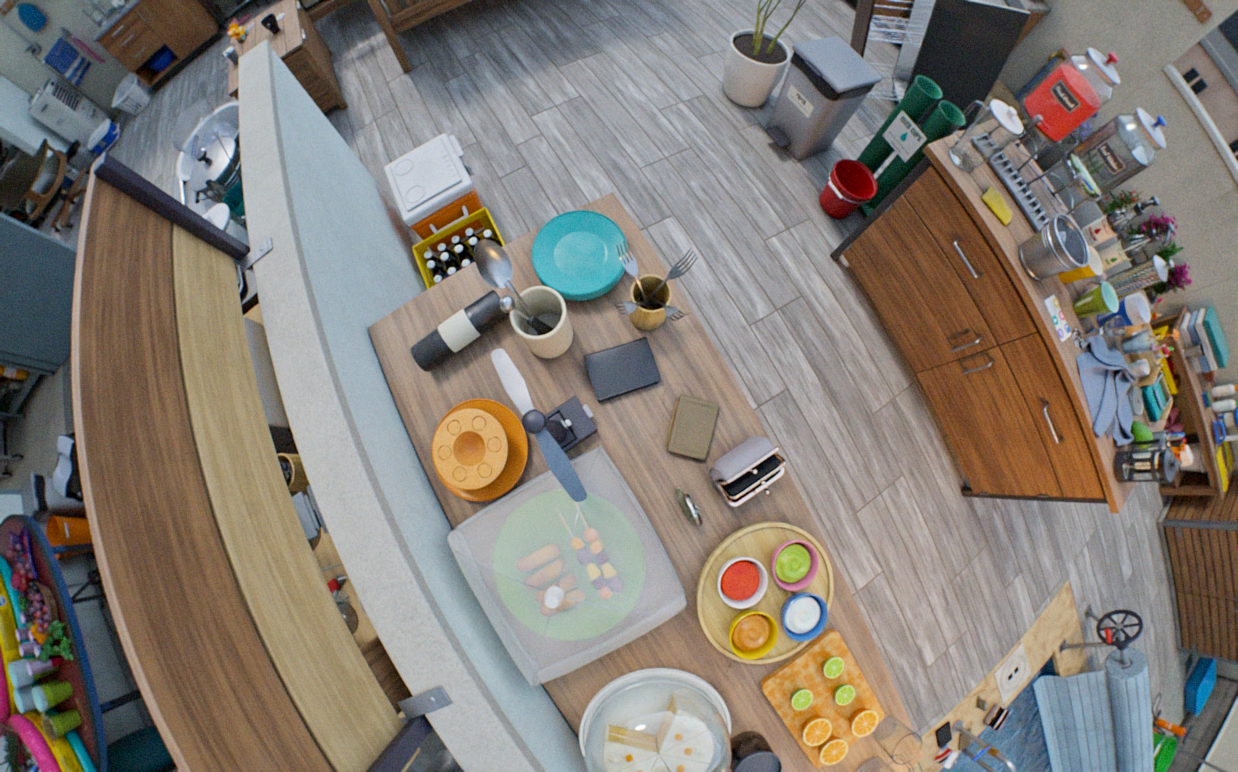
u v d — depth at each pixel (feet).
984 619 4.459
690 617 2.228
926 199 3.354
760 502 2.340
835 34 6.341
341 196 3.125
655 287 2.366
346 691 1.311
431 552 1.954
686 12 6.339
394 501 1.876
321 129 3.219
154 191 1.216
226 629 0.966
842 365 5.107
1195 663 3.798
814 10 6.488
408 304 2.551
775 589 2.162
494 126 5.774
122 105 5.906
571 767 1.806
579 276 2.472
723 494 2.235
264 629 1.122
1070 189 4.997
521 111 5.826
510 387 1.743
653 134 5.723
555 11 6.342
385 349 2.500
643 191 5.532
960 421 4.302
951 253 3.402
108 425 0.825
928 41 4.183
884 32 6.421
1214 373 3.367
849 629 2.194
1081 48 3.610
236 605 1.060
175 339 1.264
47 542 2.393
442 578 1.908
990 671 4.299
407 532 1.839
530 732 1.717
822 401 5.026
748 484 2.107
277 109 2.246
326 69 5.415
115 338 0.940
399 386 2.459
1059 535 4.630
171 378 1.183
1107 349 2.614
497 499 2.346
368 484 1.717
